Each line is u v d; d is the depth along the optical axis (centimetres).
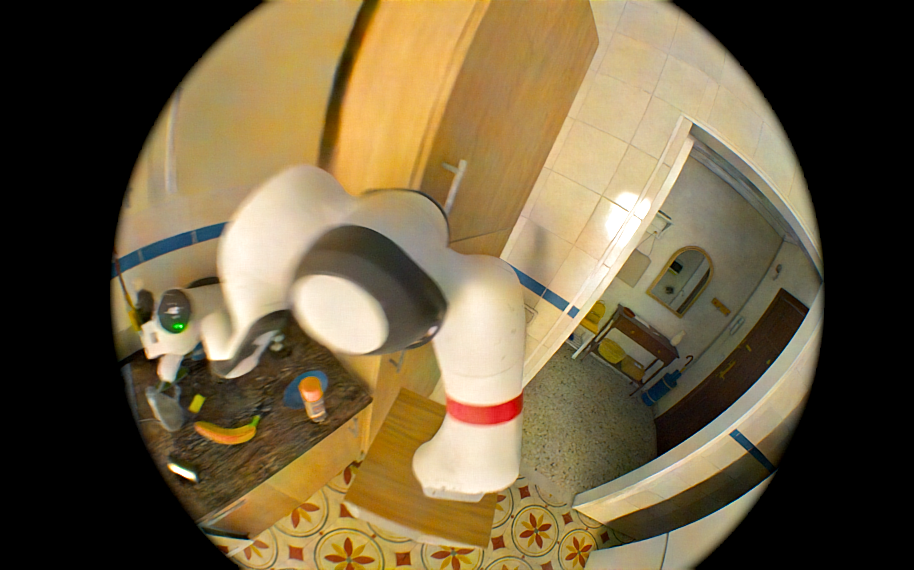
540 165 74.4
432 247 19.1
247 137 27.2
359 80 35.1
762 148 32.7
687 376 215.7
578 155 70.8
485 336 21.4
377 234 14.6
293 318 76.9
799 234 33.6
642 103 53.0
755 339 132.3
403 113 33.0
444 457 42.4
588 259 81.0
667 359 212.4
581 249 81.3
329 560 64.3
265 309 23.4
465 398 27.0
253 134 27.8
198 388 41.6
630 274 231.2
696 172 165.5
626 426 206.5
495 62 29.8
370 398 66.5
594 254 79.3
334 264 12.6
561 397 214.4
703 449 70.3
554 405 203.5
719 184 154.5
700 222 179.4
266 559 46.4
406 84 30.8
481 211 59.8
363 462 50.4
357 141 40.2
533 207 85.7
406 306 14.8
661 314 229.6
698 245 187.3
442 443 42.7
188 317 21.5
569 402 212.1
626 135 60.1
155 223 30.5
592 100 61.1
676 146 52.6
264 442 43.0
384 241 14.6
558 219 82.1
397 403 67.8
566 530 111.7
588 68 55.8
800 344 37.1
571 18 32.3
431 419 67.6
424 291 16.1
